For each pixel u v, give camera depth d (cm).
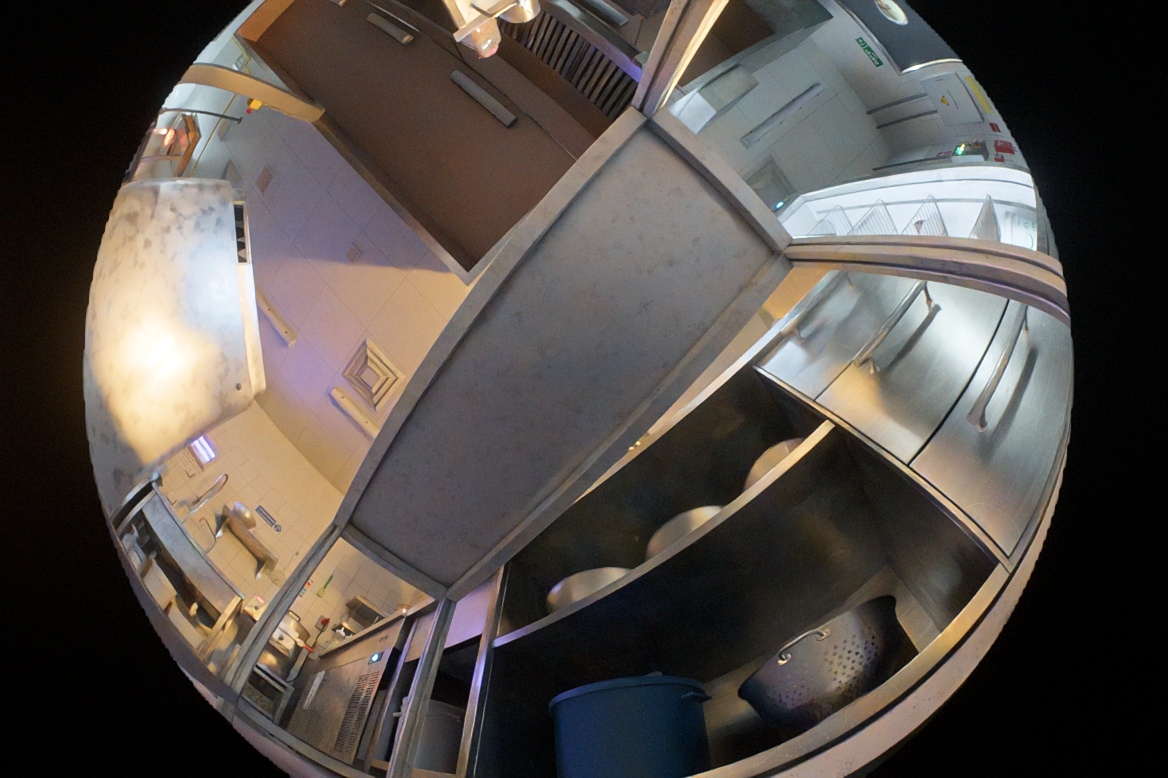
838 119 207.3
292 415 288.9
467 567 80.0
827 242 43.0
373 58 170.1
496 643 63.8
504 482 71.4
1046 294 7.4
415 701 48.0
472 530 75.8
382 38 163.7
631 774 29.1
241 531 176.5
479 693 50.9
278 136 201.5
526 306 60.5
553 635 60.8
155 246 33.5
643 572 55.0
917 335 40.4
